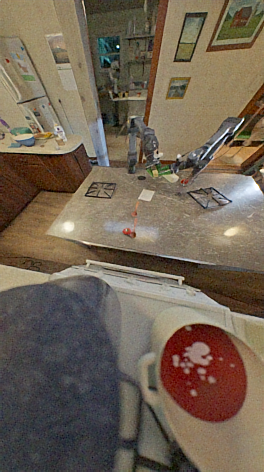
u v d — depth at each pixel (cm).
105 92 340.8
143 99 253.6
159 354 24.0
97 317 18.3
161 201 80.4
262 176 101.8
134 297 42.0
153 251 59.8
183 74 131.3
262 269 52.6
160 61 125.5
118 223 71.1
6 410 12.6
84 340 16.3
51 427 12.0
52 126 183.6
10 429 11.9
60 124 205.4
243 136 262.3
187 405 24.3
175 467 23.2
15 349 15.4
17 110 143.0
